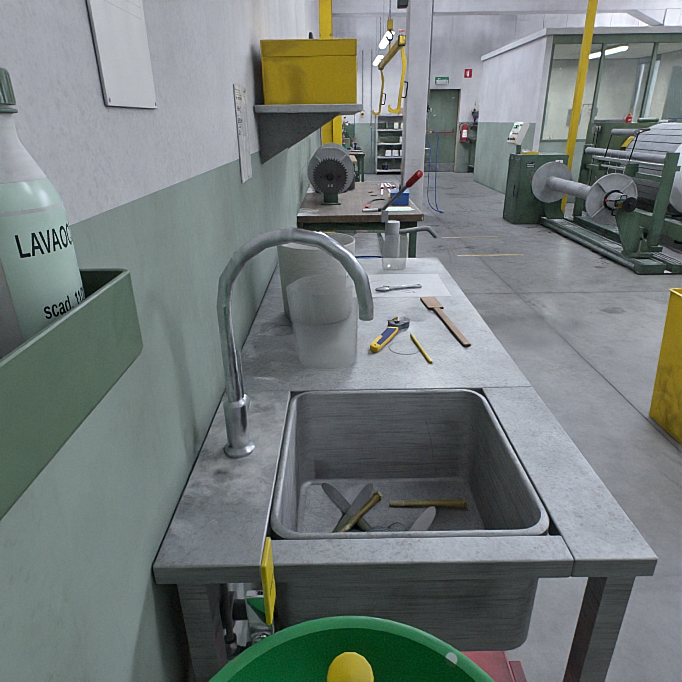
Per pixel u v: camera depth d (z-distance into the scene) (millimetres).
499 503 838
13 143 252
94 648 461
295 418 936
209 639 663
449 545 619
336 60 1376
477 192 10269
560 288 4444
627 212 4828
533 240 6193
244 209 1233
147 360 598
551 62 7998
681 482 2074
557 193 6490
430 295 1496
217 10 981
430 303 1409
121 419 525
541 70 8066
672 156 4769
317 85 1399
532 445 806
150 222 614
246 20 1301
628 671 1371
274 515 670
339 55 1371
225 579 604
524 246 5911
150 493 601
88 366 276
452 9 10329
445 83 13140
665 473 2128
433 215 7888
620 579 626
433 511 869
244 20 1272
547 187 6458
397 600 678
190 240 779
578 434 2397
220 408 923
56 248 266
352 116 13485
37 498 378
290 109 1386
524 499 723
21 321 262
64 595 412
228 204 1053
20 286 256
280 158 2033
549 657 1409
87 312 276
